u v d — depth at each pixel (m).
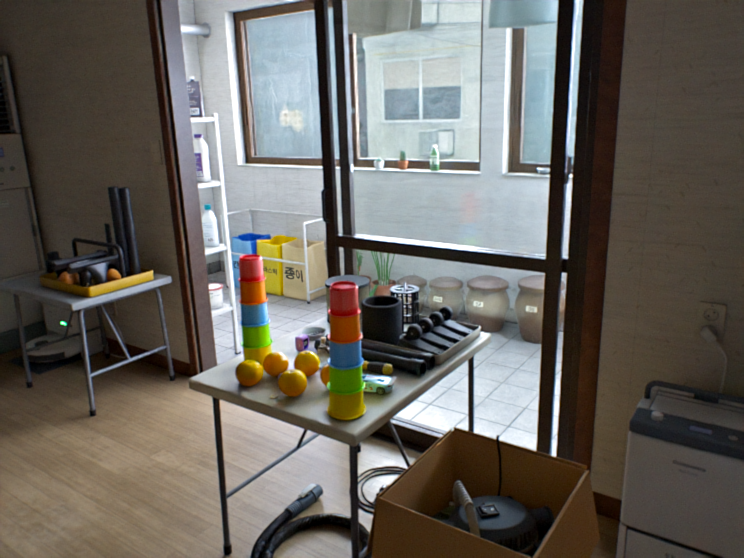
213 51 4.931
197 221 3.096
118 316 3.593
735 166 1.632
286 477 2.376
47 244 3.872
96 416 2.911
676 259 1.772
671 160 1.717
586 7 1.805
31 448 2.646
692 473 1.523
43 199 3.765
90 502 2.260
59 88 3.374
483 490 1.808
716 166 1.658
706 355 1.788
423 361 1.768
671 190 1.736
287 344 2.050
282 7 4.533
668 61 1.663
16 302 3.134
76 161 3.452
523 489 1.726
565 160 1.915
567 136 1.899
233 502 2.234
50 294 2.870
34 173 3.752
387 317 1.950
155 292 3.317
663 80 1.681
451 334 2.001
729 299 1.718
